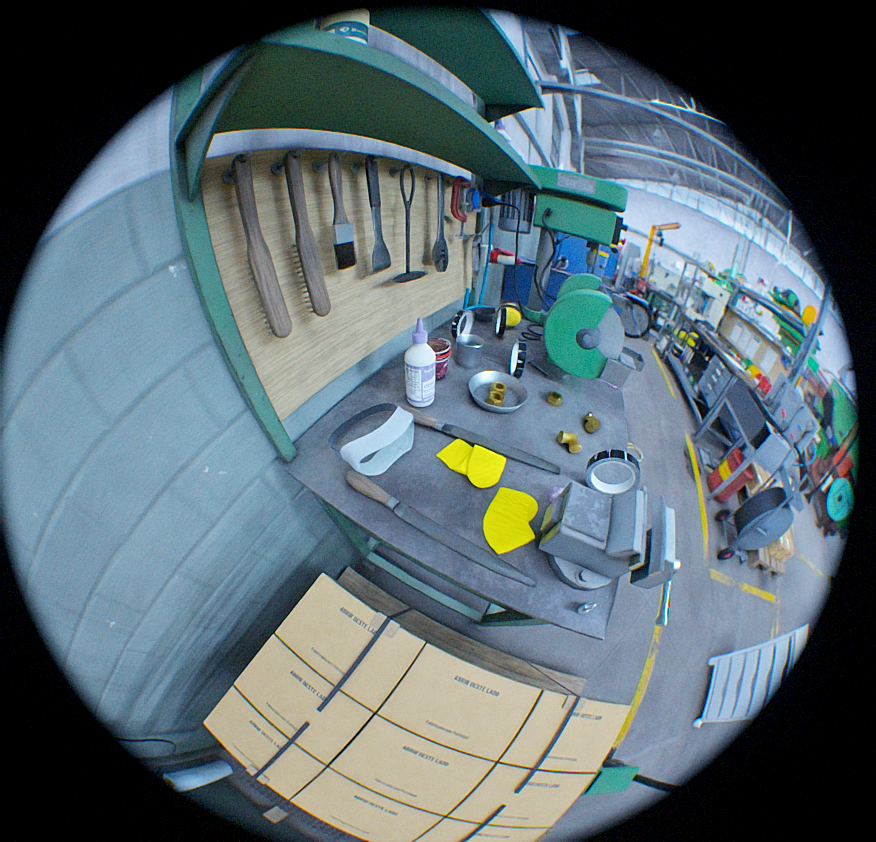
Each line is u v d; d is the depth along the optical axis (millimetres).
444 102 113
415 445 511
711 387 1470
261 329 329
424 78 72
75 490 107
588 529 272
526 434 531
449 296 839
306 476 457
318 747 235
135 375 185
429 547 371
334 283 413
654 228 3513
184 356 249
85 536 116
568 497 309
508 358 748
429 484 449
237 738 184
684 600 786
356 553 1080
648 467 1487
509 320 869
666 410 1966
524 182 549
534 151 956
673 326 2439
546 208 708
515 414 573
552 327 548
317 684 359
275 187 208
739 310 1195
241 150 132
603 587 303
